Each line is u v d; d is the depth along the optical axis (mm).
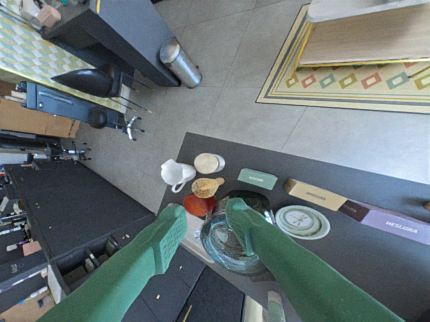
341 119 765
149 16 838
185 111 1318
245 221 64
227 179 296
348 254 205
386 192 181
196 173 337
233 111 1077
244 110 1033
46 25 878
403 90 646
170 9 1318
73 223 1166
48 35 968
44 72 1127
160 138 1524
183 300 818
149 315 710
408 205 172
